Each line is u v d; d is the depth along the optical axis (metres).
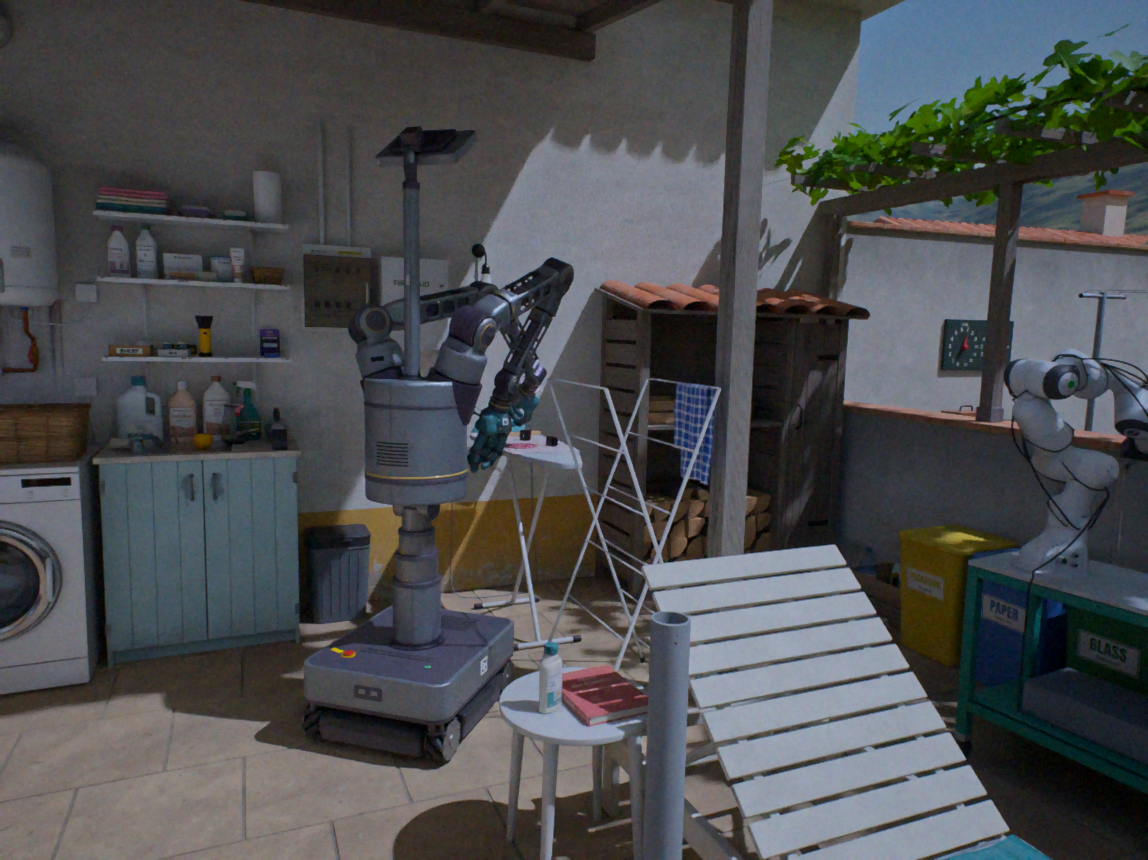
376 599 4.074
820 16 4.675
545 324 3.014
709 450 2.817
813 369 4.383
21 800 2.359
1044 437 2.413
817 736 1.831
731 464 2.917
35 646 2.989
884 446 4.355
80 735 2.719
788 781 1.734
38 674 3.006
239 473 3.316
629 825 2.278
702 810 2.358
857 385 5.125
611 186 4.297
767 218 4.706
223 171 3.569
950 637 3.407
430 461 2.618
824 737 1.835
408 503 2.618
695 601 1.999
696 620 1.960
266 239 3.669
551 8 3.988
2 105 3.243
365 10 3.661
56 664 3.025
